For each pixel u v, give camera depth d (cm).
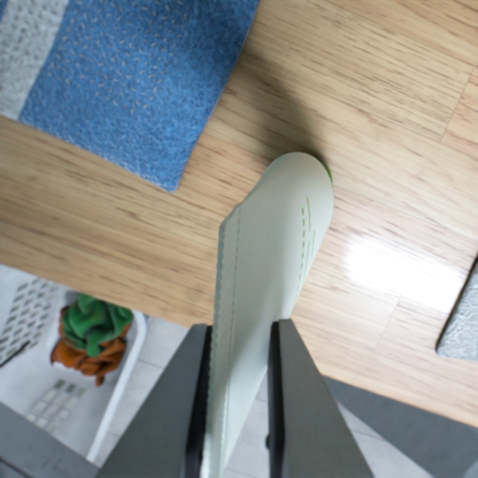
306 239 12.9
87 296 115.4
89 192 21.3
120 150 20.5
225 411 8.4
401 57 20.7
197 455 7.3
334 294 23.0
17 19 19.3
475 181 22.0
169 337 133.4
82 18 19.4
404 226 22.4
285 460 7.4
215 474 8.2
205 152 21.2
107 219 21.6
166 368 8.6
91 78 19.9
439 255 22.8
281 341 9.8
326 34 20.3
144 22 19.5
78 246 21.8
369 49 20.5
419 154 21.6
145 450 6.9
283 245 10.5
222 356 7.6
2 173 21.0
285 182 11.3
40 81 19.7
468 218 22.4
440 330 23.6
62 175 21.1
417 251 22.7
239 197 21.7
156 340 133.4
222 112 20.8
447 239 22.6
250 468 143.9
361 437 143.4
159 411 7.6
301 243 12.3
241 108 20.8
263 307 9.5
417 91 21.0
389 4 20.2
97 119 20.2
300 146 21.3
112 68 19.9
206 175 21.4
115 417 138.1
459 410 24.7
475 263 22.9
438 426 114.4
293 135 21.2
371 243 22.5
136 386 136.2
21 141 20.7
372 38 20.4
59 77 19.8
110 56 19.8
